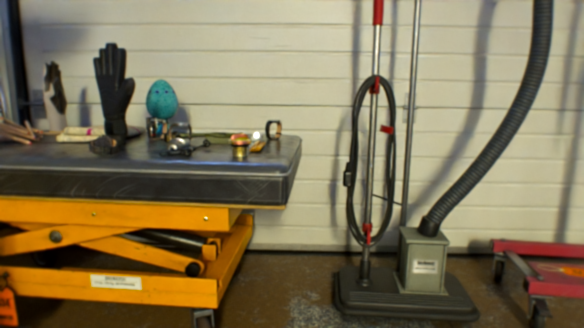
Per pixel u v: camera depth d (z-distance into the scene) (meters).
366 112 1.509
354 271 1.332
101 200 0.847
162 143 1.082
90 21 1.470
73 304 1.212
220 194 0.815
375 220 1.594
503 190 1.555
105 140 0.915
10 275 0.950
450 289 1.214
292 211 1.596
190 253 1.610
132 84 0.970
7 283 0.929
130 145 1.039
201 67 1.493
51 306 1.197
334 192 1.575
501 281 1.368
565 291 1.069
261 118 1.525
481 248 1.603
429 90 1.486
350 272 1.325
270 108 1.517
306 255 1.603
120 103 0.992
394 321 1.148
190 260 0.971
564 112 1.488
